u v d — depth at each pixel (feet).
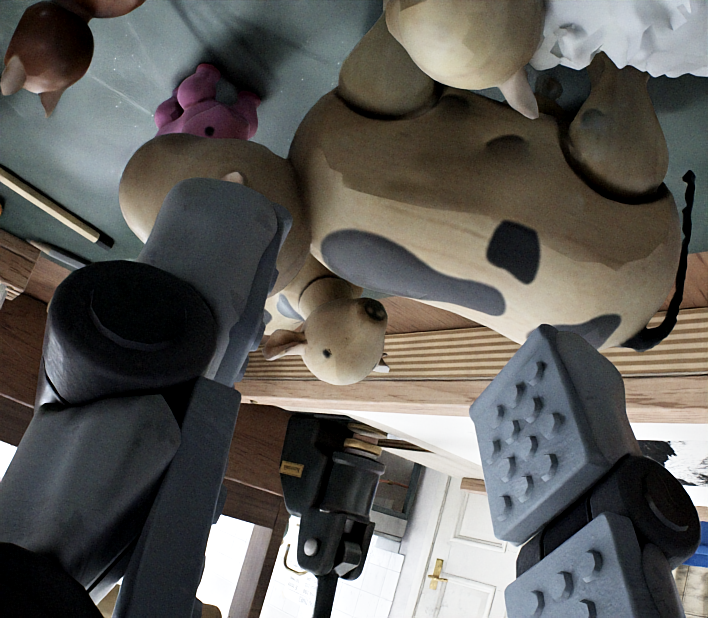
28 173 0.985
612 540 0.164
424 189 0.360
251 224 0.188
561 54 0.265
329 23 0.499
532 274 0.361
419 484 10.046
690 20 0.209
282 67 0.573
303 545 1.840
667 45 0.224
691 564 4.924
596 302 0.355
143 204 0.383
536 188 0.360
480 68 0.247
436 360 1.131
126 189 0.390
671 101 0.454
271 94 0.620
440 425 1.475
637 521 0.172
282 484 2.051
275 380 1.535
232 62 0.584
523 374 0.243
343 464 1.873
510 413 0.242
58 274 1.598
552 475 0.202
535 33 0.243
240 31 0.537
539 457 0.213
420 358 1.166
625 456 0.199
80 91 0.699
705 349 0.736
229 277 0.167
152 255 0.167
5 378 1.925
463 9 0.230
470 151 0.368
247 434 2.524
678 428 0.944
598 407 0.208
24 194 1.029
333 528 1.775
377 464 1.870
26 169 0.971
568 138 0.375
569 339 0.234
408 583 9.297
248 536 13.013
